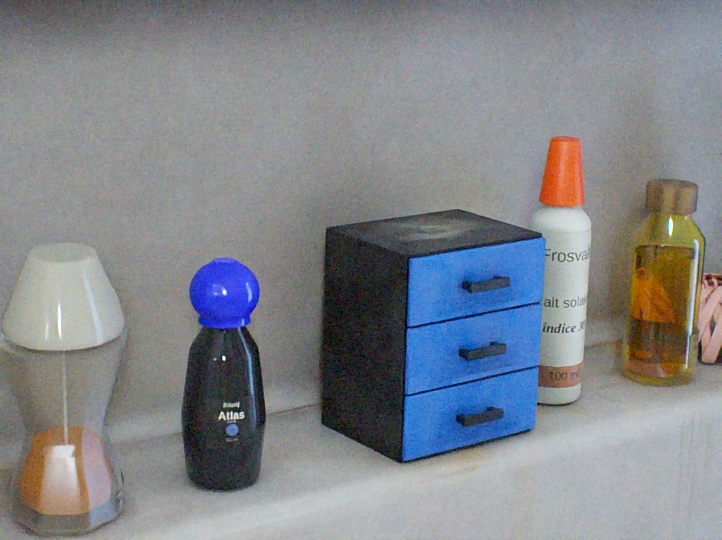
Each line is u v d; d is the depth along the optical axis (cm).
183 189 87.6
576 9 101.6
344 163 93.6
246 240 90.7
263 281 92.1
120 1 82.8
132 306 87.3
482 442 89.5
